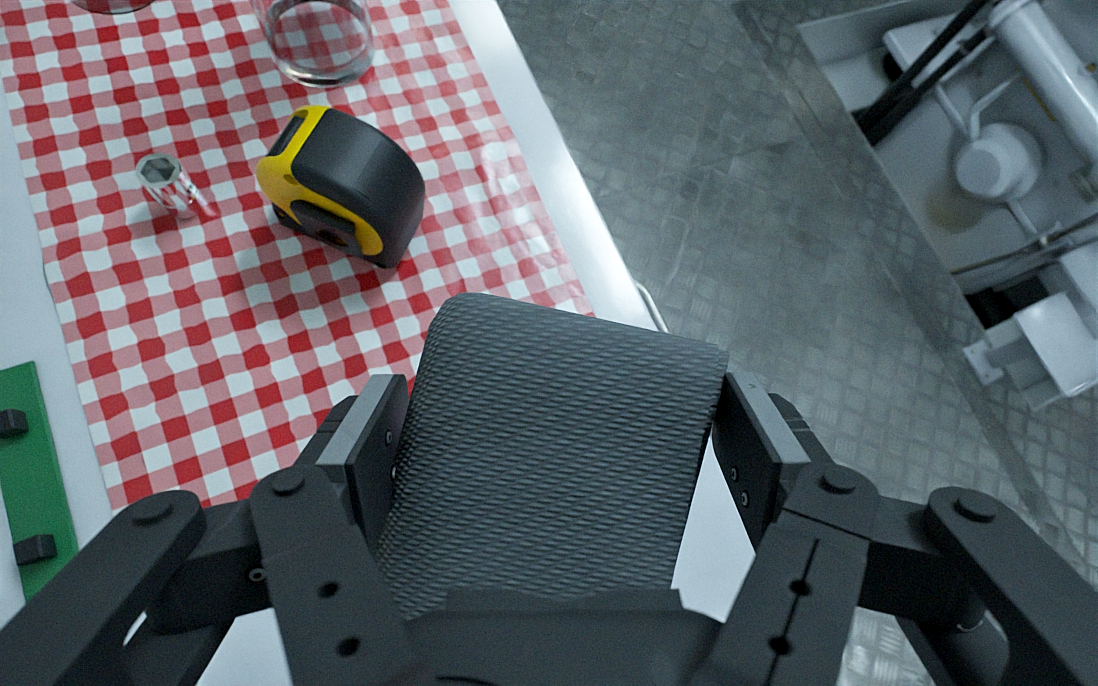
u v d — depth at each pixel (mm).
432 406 119
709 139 1559
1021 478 1418
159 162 291
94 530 264
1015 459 1431
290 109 342
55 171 309
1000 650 88
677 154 1526
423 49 373
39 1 335
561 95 1517
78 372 282
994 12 1452
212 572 89
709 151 1547
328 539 76
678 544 114
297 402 295
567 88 1527
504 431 116
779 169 1571
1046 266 1729
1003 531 84
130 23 341
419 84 364
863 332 1464
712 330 1391
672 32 1650
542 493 115
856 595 67
